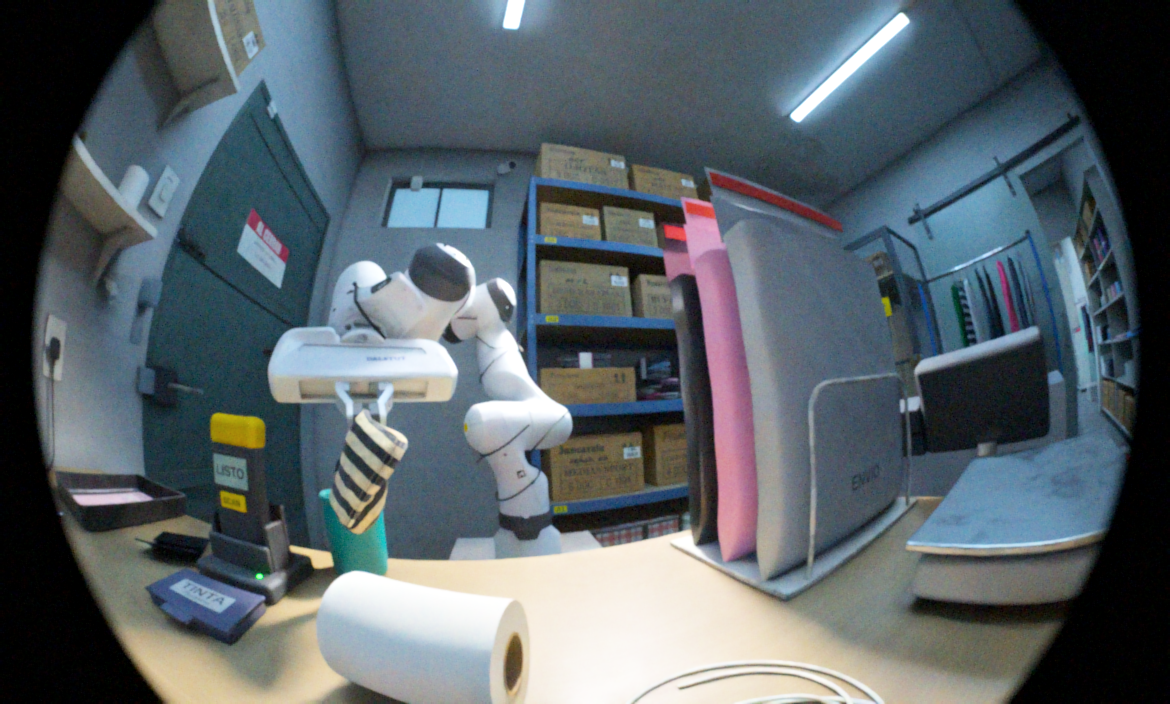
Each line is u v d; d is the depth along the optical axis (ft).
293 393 0.801
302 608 0.546
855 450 0.919
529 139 6.532
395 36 3.411
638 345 6.472
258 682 0.185
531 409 2.426
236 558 0.525
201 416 1.846
